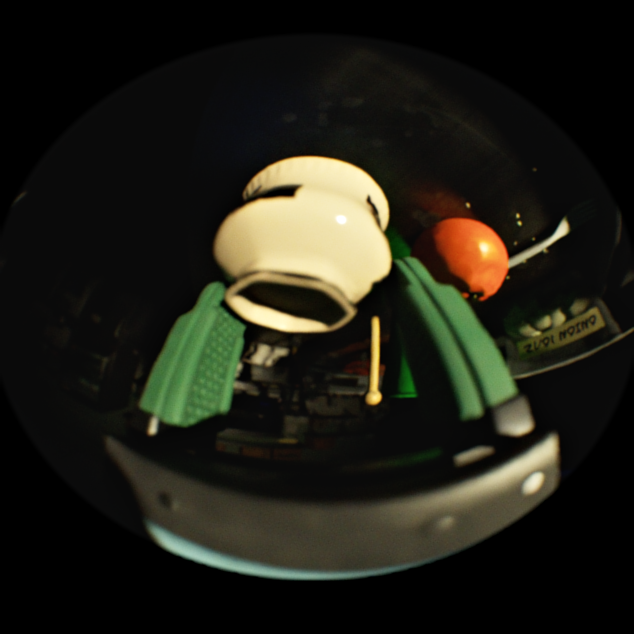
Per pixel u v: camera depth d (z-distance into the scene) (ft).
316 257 0.172
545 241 0.210
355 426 8.371
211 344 0.207
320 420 7.495
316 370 1.978
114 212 2.585
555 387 2.005
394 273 0.240
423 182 0.227
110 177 1.649
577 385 1.318
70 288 3.737
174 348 0.168
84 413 2.995
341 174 0.216
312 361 1.200
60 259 3.820
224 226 0.180
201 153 0.194
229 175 0.247
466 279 0.233
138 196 2.367
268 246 0.168
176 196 2.582
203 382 0.173
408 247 0.377
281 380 6.180
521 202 0.180
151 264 4.709
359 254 0.180
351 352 1.281
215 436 0.166
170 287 6.068
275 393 7.298
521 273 0.354
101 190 1.851
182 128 1.261
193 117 1.119
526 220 0.209
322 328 0.253
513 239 0.268
